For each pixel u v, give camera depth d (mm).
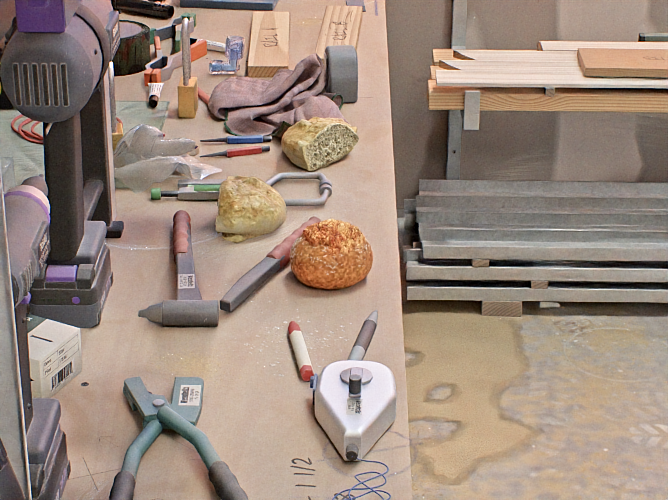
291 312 1707
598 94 3241
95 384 1562
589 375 3185
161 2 2781
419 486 2814
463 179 3841
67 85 1533
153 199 1988
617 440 2959
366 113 2285
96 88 1624
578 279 3380
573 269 3370
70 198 1640
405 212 3713
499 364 3216
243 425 1493
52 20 1522
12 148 2147
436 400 3091
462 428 2991
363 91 2374
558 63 3320
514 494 2792
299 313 1705
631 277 3376
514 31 3677
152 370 1589
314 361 1608
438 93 3243
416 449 2925
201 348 1632
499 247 3349
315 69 2306
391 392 1486
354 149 2153
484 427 2991
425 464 2880
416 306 3457
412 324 3377
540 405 3075
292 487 1397
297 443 1464
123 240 1876
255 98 2276
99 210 1873
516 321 3399
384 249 1857
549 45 3439
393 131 3789
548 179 3838
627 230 3432
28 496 855
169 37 2608
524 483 2824
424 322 3384
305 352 1598
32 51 1519
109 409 1518
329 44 2525
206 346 1636
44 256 1310
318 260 1734
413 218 3633
